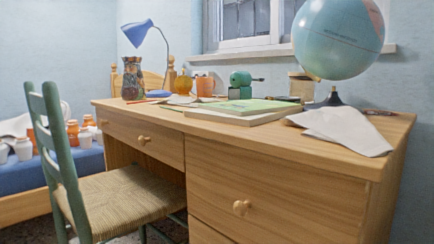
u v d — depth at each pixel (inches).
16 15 62.64
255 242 17.47
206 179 20.68
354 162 11.27
